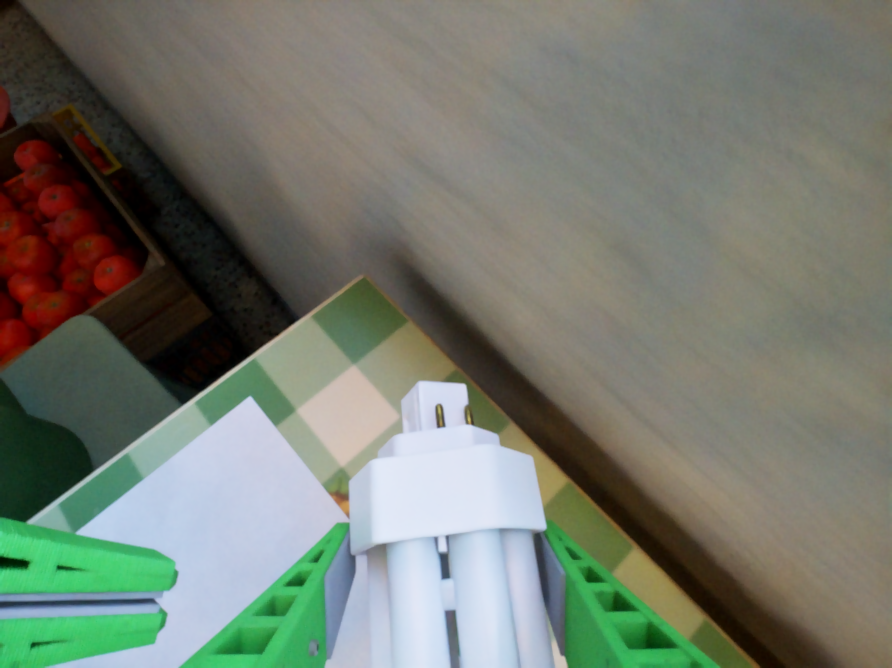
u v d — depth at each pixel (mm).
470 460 108
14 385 594
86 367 603
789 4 66
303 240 441
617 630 80
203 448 214
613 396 178
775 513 146
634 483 214
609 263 132
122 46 533
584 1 89
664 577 190
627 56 89
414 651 94
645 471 198
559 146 118
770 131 79
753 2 69
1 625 56
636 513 236
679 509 196
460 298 233
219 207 826
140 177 1325
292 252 532
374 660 106
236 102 317
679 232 106
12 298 832
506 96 121
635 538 260
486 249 181
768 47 71
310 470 210
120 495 207
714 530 184
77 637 62
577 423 221
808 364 102
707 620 184
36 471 464
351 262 354
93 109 1447
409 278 274
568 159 118
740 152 85
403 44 139
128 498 205
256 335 1111
